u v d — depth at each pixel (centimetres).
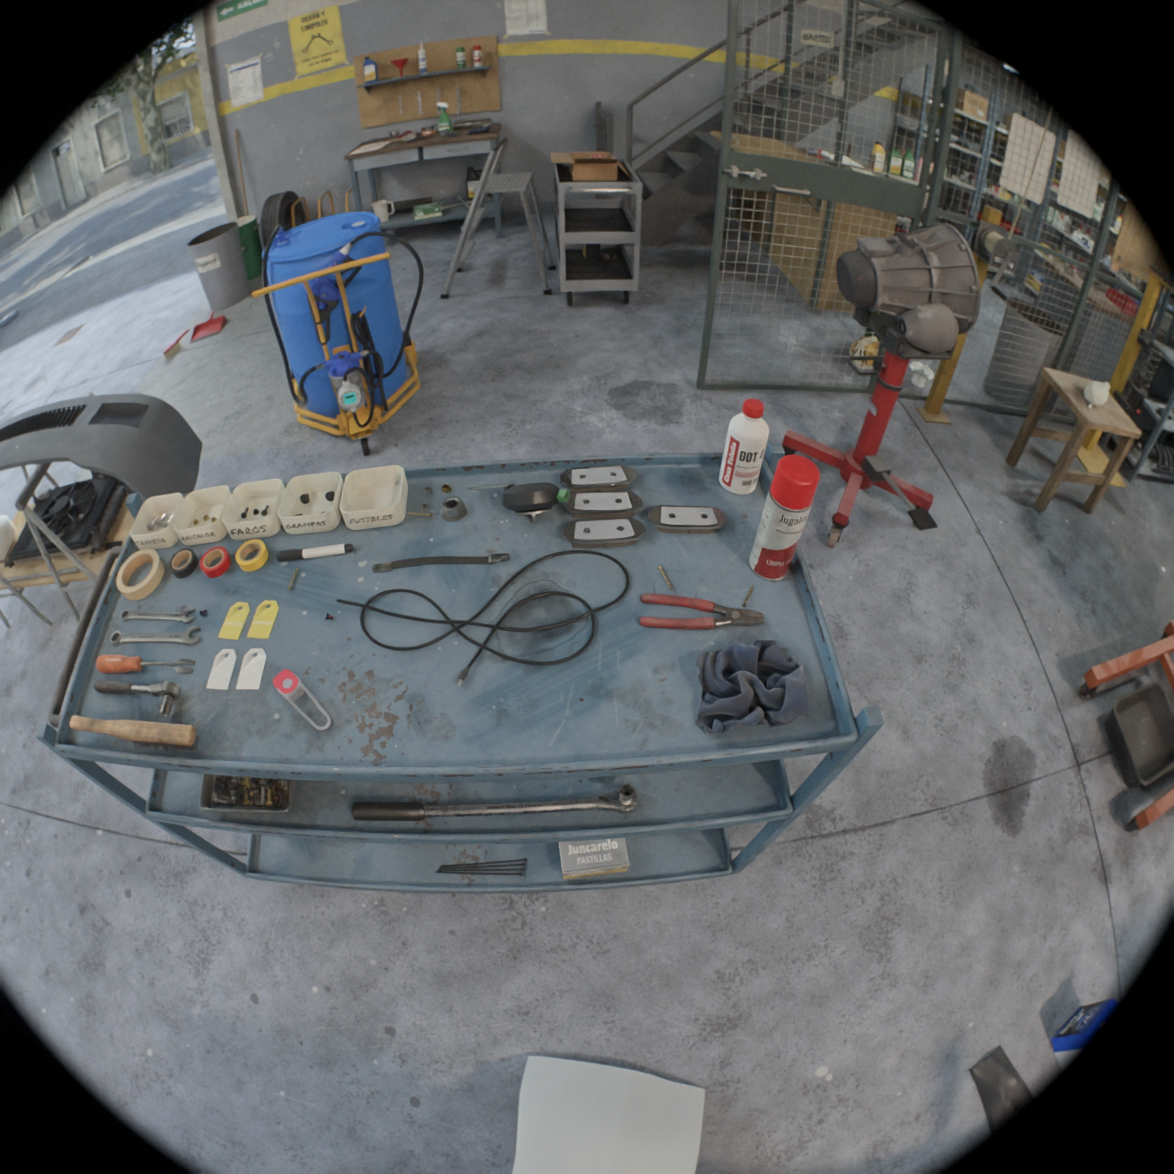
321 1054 118.0
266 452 260.7
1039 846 142.5
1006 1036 106.0
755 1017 125.2
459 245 316.9
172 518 98.8
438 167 403.8
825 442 256.9
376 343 237.4
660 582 93.1
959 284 145.3
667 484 106.0
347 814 101.2
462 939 141.4
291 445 262.5
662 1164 85.2
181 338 352.5
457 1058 120.7
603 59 333.3
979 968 122.7
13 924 122.0
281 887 147.4
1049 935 123.1
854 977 128.6
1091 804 147.2
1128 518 233.9
